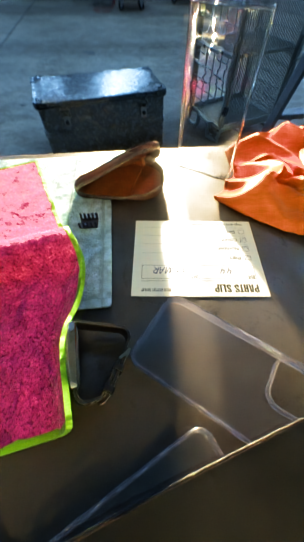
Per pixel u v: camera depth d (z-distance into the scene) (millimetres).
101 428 181
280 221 287
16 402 186
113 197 310
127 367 206
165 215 310
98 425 182
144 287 249
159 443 176
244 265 267
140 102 1565
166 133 1928
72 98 1447
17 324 219
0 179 335
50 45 3105
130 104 1556
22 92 2316
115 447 175
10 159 376
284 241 288
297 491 147
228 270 263
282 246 284
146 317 231
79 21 3765
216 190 340
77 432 179
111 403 190
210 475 148
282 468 152
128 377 201
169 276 257
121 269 262
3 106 2145
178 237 288
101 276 252
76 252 239
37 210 301
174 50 3092
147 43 3235
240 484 147
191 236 290
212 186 345
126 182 334
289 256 275
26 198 314
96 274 253
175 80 2548
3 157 379
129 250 277
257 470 151
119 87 1549
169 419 185
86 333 222
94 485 163
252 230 297
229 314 234
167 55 2983
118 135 1682
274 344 218
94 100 1471
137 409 188
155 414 186
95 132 1621
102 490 162
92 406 189
